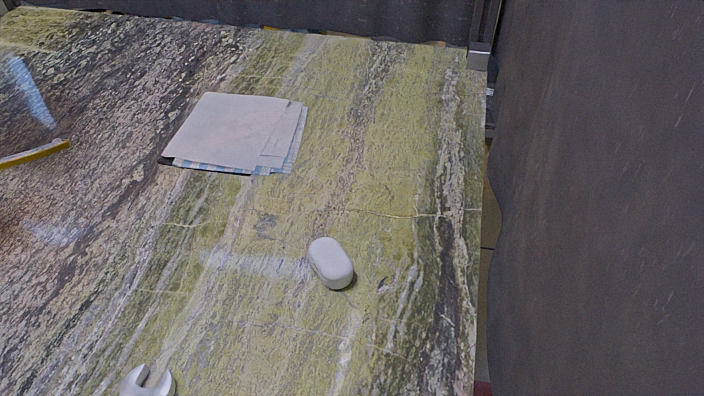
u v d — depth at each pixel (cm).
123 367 46.0
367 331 48.8
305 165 67.7
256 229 59.0
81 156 69.3
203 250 56.6
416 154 69.4
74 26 100.3
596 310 23.5
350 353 47.1
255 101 76.7
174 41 95.3
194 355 46.9
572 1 39.0
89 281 53.3
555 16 44.0
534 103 49.2
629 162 21.8
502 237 48.3
